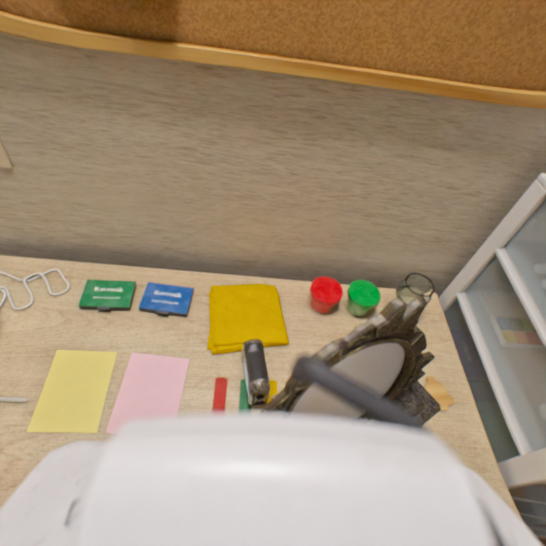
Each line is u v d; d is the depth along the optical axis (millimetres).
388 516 55
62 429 575
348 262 848
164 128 600
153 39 487
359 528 54
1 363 631
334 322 770
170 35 484
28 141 620
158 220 754
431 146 620
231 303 753
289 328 747
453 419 666
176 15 466
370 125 592
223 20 470
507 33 480
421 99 559
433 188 686
